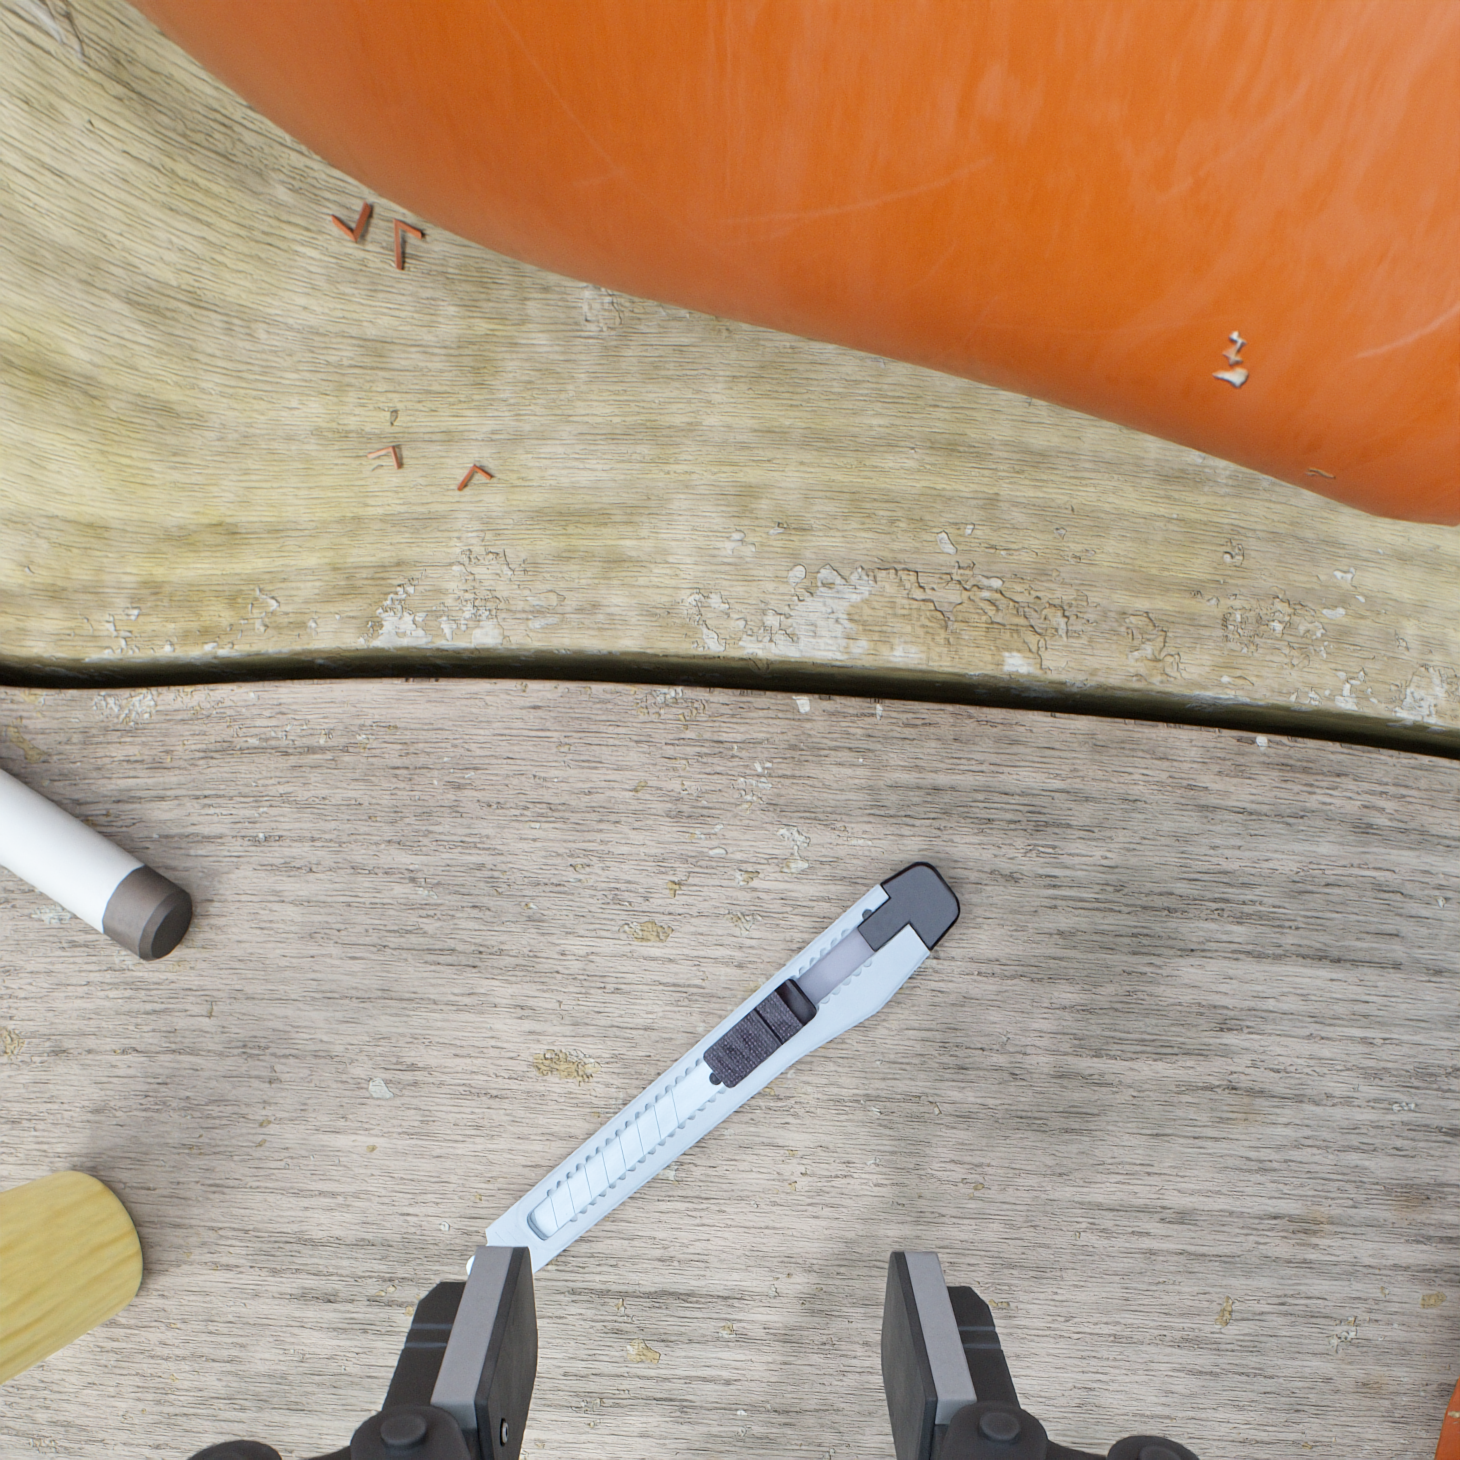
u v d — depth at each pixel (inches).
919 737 9.42
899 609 9.16
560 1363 10.79
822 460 8.84
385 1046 10.01
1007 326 5.72
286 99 5.96
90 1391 10.81
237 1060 10.02
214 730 9.27
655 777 9.47
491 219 5.97
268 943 9.76
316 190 8.29
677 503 8.91
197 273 8.41
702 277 5.88
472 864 9.63
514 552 8.98
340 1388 10.82
